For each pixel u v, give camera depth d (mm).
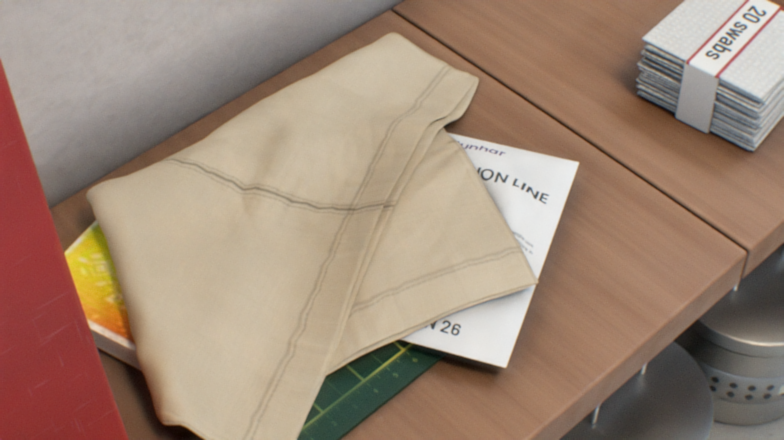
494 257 585
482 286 575
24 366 421
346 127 668
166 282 576
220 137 660
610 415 1035
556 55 725
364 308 574
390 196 616
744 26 672
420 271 581
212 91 706
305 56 745
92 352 441
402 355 576
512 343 567
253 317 578
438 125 658
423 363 572
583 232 629
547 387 564
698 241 621
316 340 572
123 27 632
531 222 609
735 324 1099
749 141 659
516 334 571
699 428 1026
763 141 670
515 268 582
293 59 739
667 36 668
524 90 705
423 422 553
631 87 704
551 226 615
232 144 656
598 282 605
